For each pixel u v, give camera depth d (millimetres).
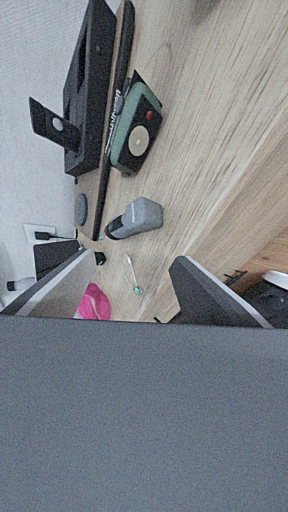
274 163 102
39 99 237
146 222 102
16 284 380
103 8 102
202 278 50
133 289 162
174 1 84
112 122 145
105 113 143
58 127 140
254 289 524
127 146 106
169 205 109
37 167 295
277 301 436
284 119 59
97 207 207
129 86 83
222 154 75
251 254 488
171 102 95
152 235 130
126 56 118
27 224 354
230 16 64
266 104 59
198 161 86
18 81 215
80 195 242
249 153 66
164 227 117
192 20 77
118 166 123
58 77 232
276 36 54
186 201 96
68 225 423
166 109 99
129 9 103
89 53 112
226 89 69
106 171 176
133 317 186
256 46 59
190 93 84
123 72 124
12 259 403
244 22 61
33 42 201
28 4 182
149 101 86
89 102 131
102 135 154
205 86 77
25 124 248
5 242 362
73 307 55
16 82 215
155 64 101
